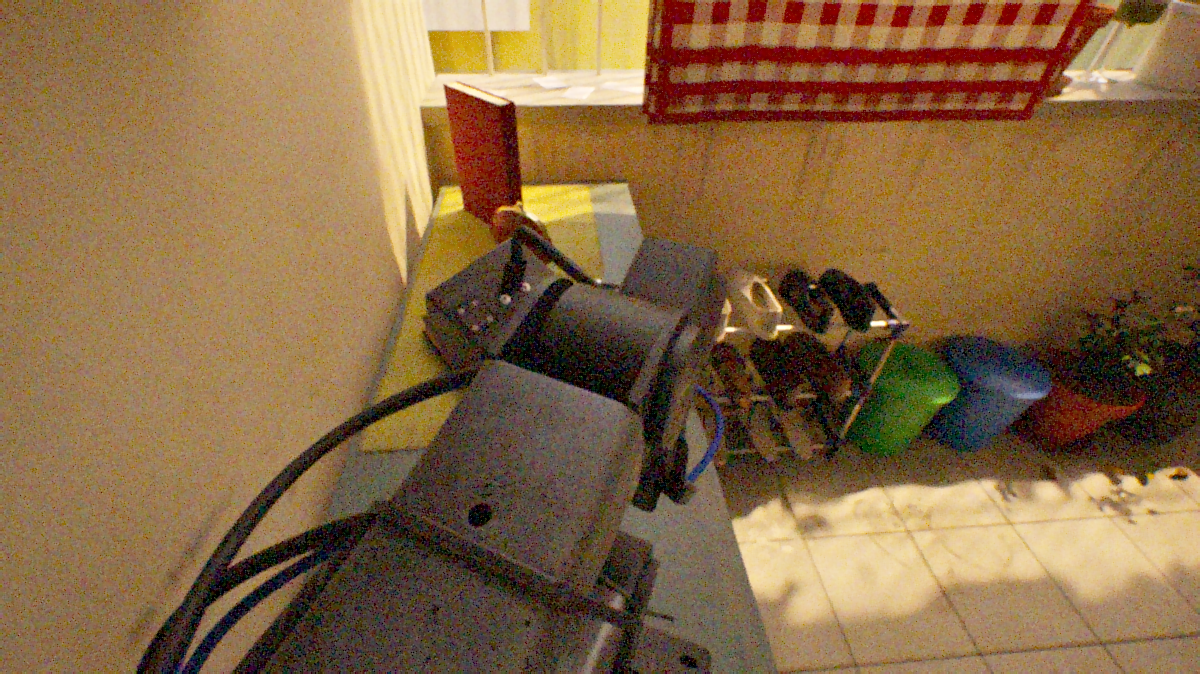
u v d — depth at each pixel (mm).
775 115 881
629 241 882
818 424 1653
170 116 335
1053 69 855
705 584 436
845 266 1377
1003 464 1543
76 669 256
